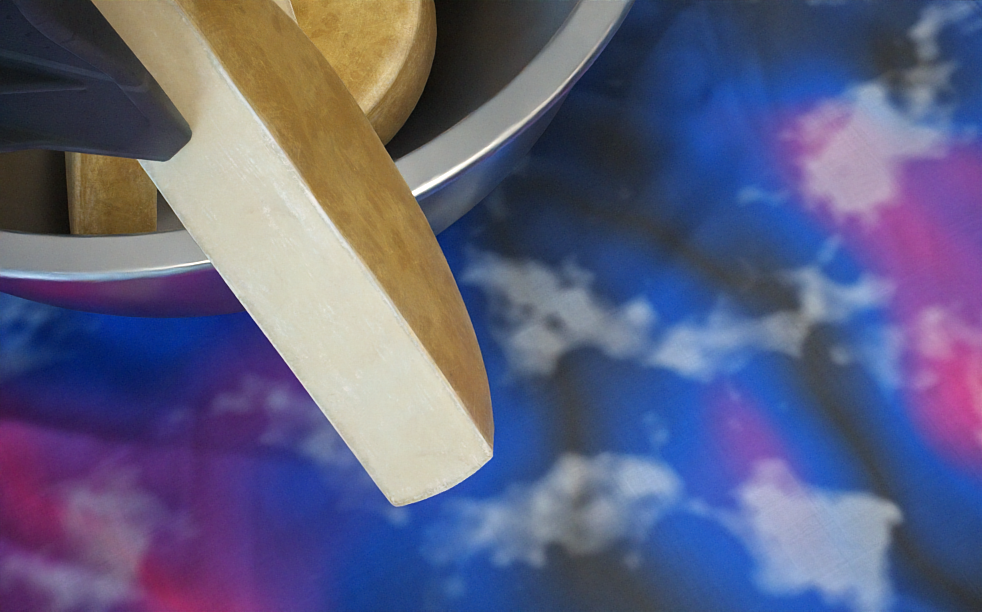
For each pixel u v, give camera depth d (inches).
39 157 28.17
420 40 27.55
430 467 16.64
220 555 24.90
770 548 24.53
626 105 28.96
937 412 25.56
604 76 29.32
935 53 29.22
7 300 27.45
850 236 27.31
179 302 22.89
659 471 25.26
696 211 27.72
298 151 15.72
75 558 25.00
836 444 25.36
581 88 29.21
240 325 26.98
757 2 30.04
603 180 28.14
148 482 25.59
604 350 26.41
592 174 28.22
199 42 15.05
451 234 27.71
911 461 25.15
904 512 24.73
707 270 27.10
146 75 14.32
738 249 27.29
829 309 26.61
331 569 24.69
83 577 24.84
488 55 28.41
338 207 15.98
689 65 29.36
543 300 26.95
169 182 15.58
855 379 25.92
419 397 16.34
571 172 28.26
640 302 26.84
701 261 27.20
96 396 26.42
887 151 28.17
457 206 23.58
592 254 27.37
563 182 28.16
